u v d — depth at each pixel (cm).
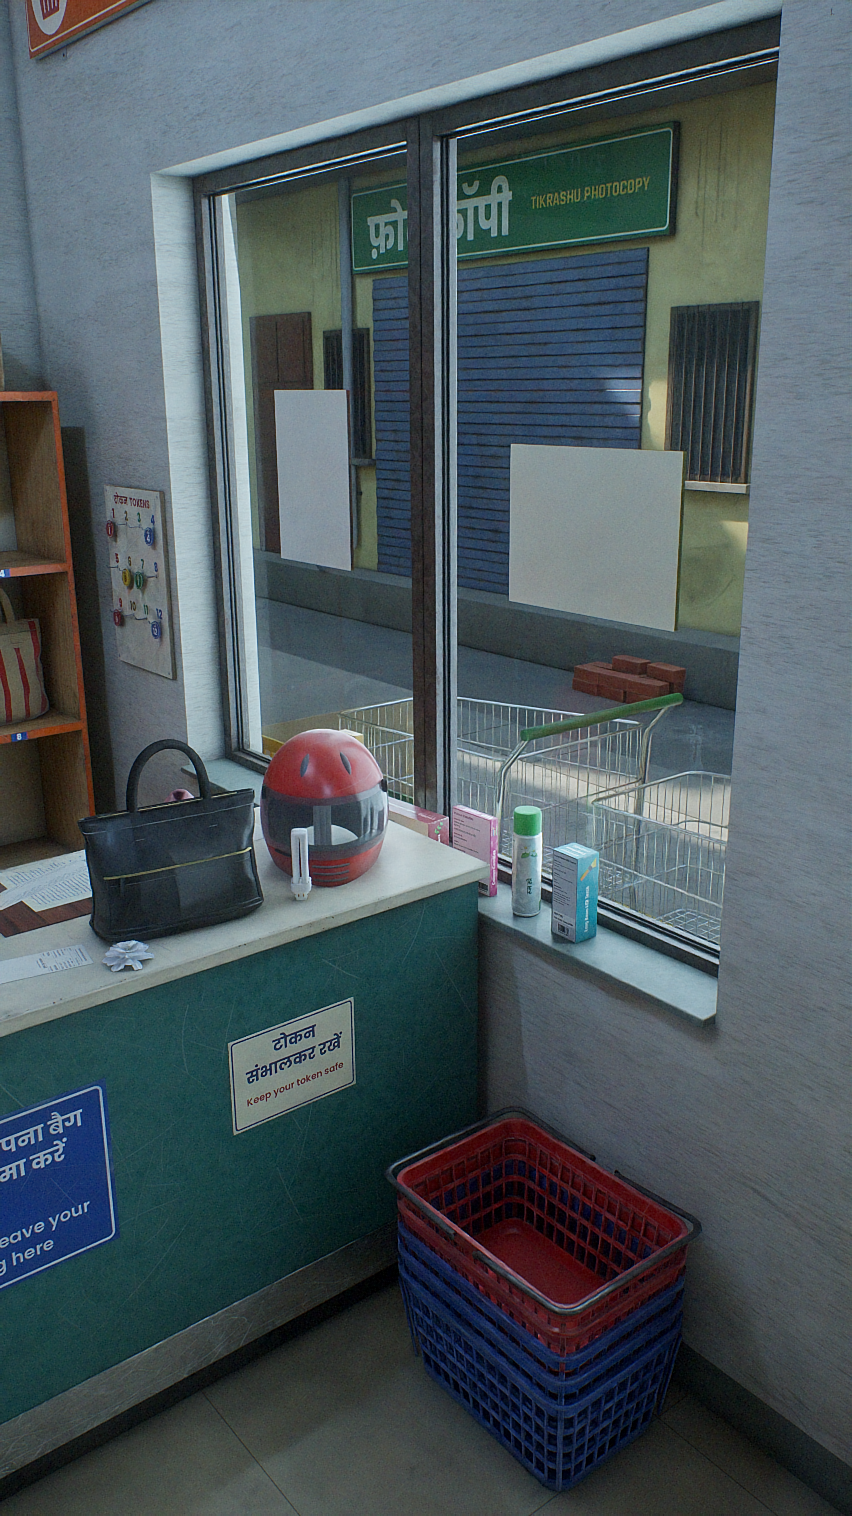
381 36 218.8
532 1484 203.1
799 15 156.1
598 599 221.1
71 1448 207.2
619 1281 189.1
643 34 179.4
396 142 237.3
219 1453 209.5
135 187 298.5
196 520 319.2
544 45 189.8
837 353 160.6
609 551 216.9
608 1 178.8
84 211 322.2
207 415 313.4
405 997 230.7
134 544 332.3
